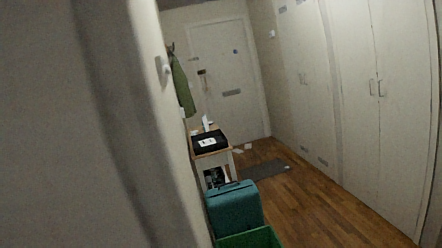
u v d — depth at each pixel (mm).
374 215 1689
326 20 1786
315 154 2618
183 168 981
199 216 1107
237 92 3792
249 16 3542
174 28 3393
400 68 1195
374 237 1478
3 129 436
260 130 4021
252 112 3921
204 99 3715
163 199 557
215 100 3766
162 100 831
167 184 562
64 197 492
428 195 1145
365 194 1817
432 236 1133
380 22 1237
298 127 2908
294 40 2405
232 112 3861
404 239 1353
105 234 527
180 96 2440
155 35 1239
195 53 3541
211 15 3441
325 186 2286
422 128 1132
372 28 1320
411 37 1050
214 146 1688
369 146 1662
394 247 1326
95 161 477
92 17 444
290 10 2282
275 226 1917
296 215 1985
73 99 440
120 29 462
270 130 4052
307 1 1932
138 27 604
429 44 951
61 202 495
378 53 1339
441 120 998
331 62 1904
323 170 2506
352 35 1531
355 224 1669
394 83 1275
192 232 607
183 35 3442
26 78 416
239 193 1524
